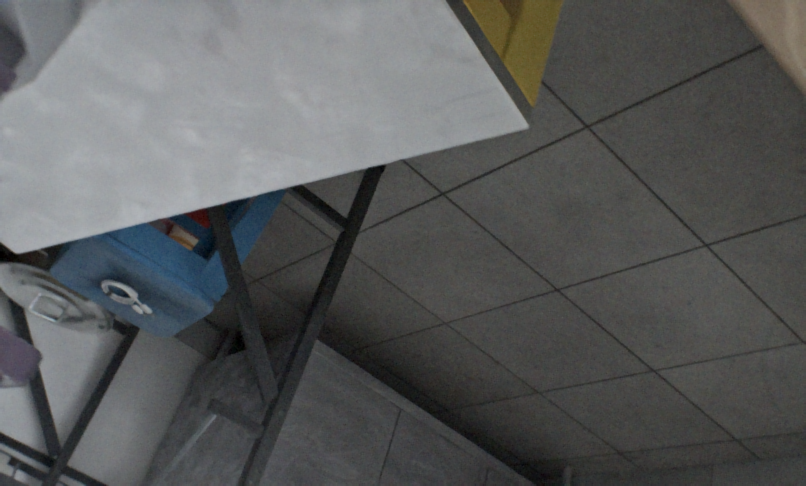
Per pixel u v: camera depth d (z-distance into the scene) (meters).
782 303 1.792
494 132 0.464
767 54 1.309
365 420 2.251
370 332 2.441
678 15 1.299
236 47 0.468
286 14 0.437
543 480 2.960
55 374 2.351
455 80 0.441
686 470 2.545
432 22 0.414
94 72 0.523
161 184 0.605
